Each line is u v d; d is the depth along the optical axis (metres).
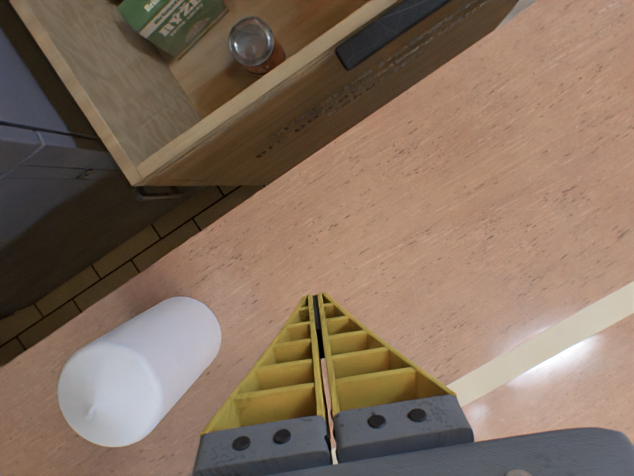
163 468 0.438
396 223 0.389
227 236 0.403
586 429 0.106
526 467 0.098
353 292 0.399
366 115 1.069
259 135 0.625
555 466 0.097
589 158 0.368
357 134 0.382
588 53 0.358
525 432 0.401
